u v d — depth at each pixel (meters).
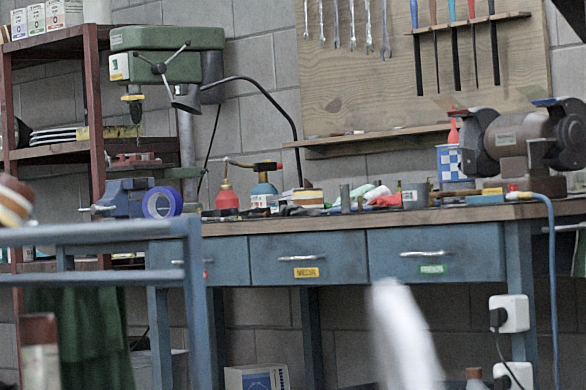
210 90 5.751
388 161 5.268
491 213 3.973
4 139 6.269
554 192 4.252
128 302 6.426
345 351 5.465
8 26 6.437
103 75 6.489
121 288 2.965
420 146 5.121
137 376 5.337
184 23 6.067
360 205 4.388
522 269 3.952
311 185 4.807
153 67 5.595
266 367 5.497
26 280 3.071
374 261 4.314
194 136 6.050
